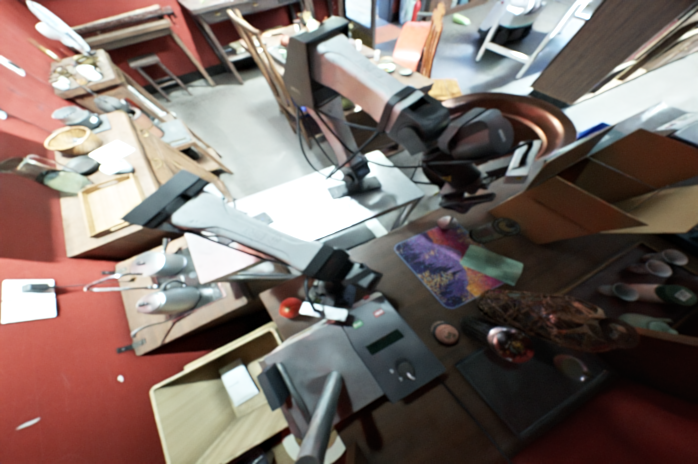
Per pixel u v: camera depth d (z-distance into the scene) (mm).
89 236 675
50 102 1141
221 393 653
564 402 396
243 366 685
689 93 2038
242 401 643
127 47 2173
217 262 568
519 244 554
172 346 756
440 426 398
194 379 617
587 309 288
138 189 766
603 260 522
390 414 410
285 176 1852
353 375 343
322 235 588
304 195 657
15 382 433
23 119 914
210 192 215
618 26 1472
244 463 591
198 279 734
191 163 1433
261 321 1304
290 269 1313
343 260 301
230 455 457
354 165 483
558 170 471
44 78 1249
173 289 646
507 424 384
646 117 743
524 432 380
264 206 646
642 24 1395
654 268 471
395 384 306
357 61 253
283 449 606
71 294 617
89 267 711
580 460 327
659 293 421
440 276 526
